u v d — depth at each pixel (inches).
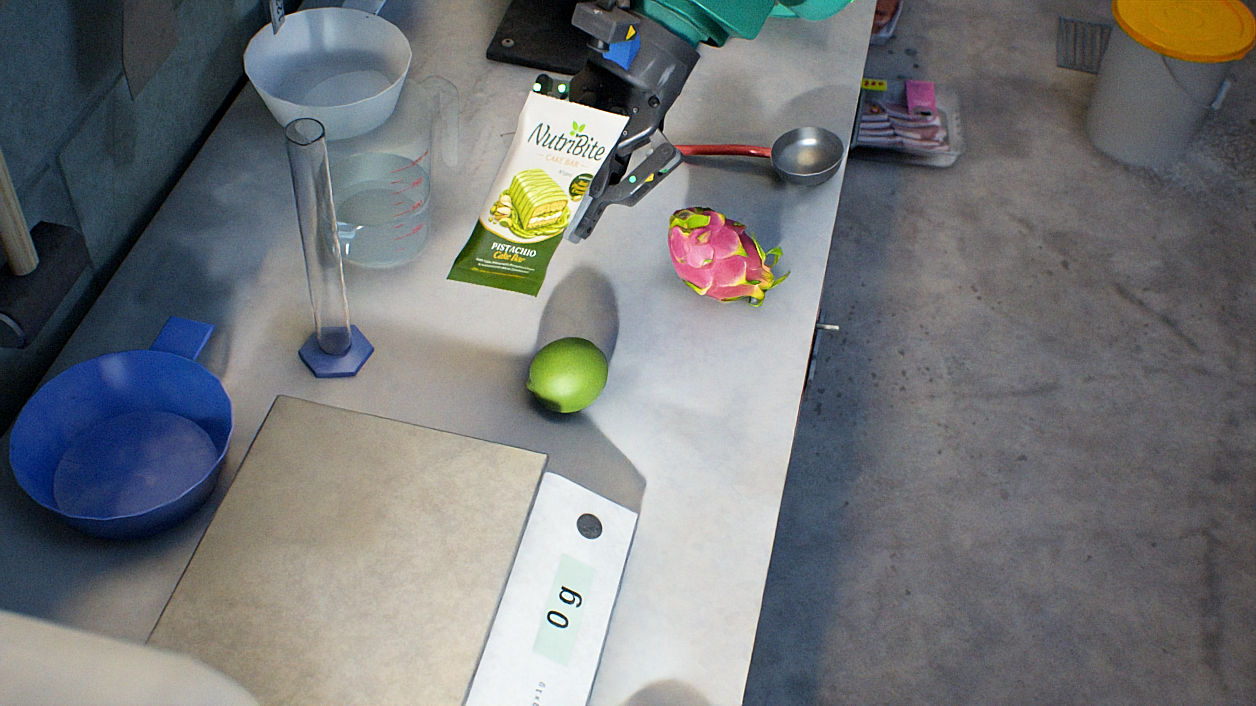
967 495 88.35
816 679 78.88
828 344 96.35
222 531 39.61
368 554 39.41
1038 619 82.51
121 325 48.33
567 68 59.15
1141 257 104.42
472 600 38.62
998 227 105.64
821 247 53.29
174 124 53.87
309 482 40.94
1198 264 104.31
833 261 101.96
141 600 41.16
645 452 46.09
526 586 39.73
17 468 41.47
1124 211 107.84
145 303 49.09
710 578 42.96
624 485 45.13
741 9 39.50
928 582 83.76
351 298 49.90
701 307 50.73
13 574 41.47
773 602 82.11
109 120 48.94
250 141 55.26
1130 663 80.91
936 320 98.59
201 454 44.71
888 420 92.10
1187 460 91.46
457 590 38.81
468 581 39.03
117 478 43.88
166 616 37.67
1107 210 107.79
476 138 56.28
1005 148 112.10
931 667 79.88
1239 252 105.52
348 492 40.79
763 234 53.56
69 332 49.28
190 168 53.97
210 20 55.05
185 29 53.13
